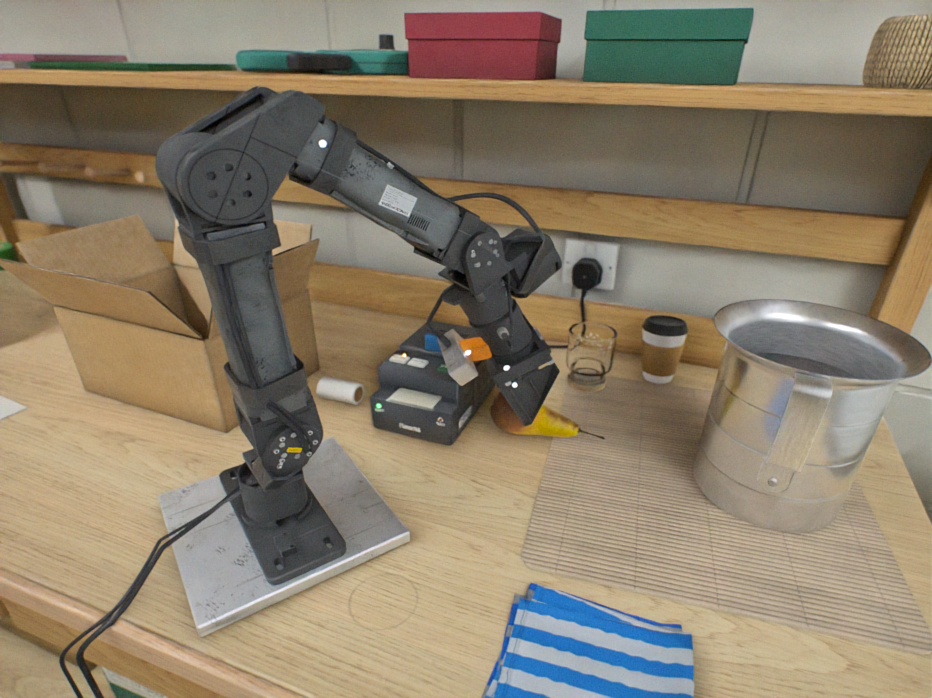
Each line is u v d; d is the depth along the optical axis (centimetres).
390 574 55.4
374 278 110.0
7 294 119.4
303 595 53.2
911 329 78.1
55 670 116.4
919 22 55.3
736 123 80.4
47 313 110.8
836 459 55.5
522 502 64.7
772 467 56.9
